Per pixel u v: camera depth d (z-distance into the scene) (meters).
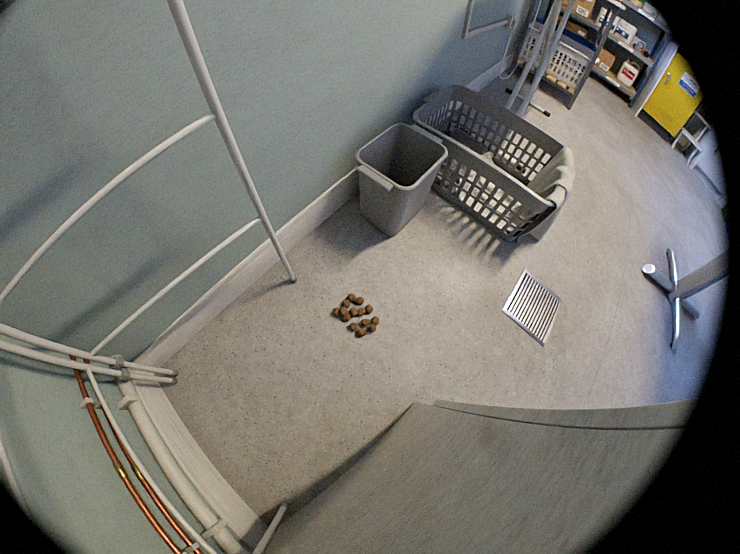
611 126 1.232
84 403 0.360
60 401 0.316
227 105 0.427
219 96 0.404
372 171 0.688
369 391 0.675
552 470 0.117
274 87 0.473
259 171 0.597
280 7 0.357
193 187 0.486
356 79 0.619
